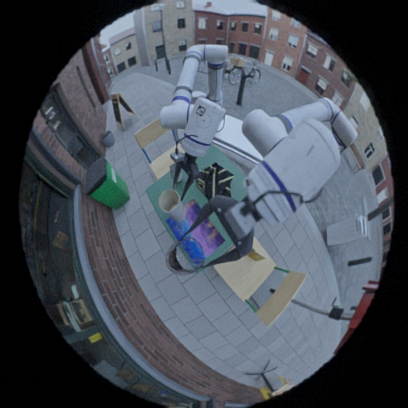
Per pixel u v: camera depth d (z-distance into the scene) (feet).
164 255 4.181
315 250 4.080
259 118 0.803
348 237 2.332
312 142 0.328
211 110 0.895
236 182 2.447
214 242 2.054
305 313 2.930
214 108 0.883
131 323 1.895
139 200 4.902
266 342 2.662
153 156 5.719
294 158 0.393
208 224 2.158
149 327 2.377
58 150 1.326
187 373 1.333
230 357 2.482
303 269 3.834
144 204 4.842
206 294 3.720
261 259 2.485
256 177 0.527
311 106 0.743
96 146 4.887
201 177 2.383
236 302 3.586
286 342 2.399
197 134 1.047
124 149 6.035
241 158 5.680
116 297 2.150
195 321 3.302
